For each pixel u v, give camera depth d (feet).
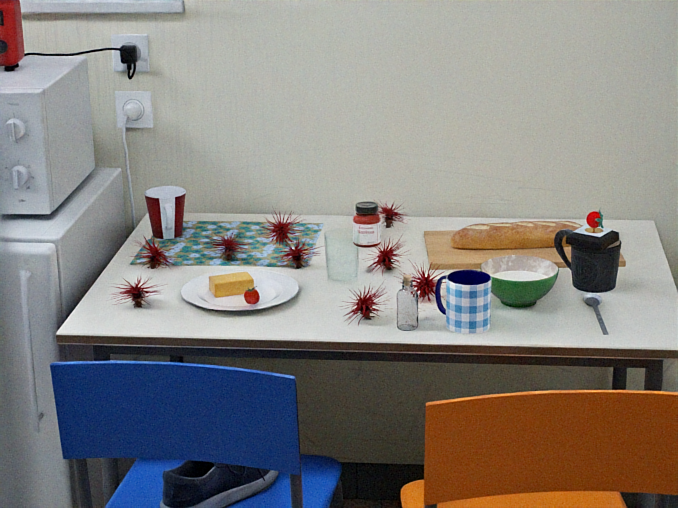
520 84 10.606
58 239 9.442
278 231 10.341
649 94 10.534
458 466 7.373
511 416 7.305
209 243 10.109
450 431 7.265
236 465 8.706
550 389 11.362
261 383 7.583
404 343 8.629
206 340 8.751
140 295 9.209
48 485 9.795
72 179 10.236
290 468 7.750
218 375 7.648
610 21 10.393
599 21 10.401
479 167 10.840
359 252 10.172
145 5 10.647
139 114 10.916
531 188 10.852
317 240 10.436
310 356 8.916
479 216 10.963
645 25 10.377
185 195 10.499
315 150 10.925
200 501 8.482
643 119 10.598
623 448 7.407
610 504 8.618
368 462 11.729
